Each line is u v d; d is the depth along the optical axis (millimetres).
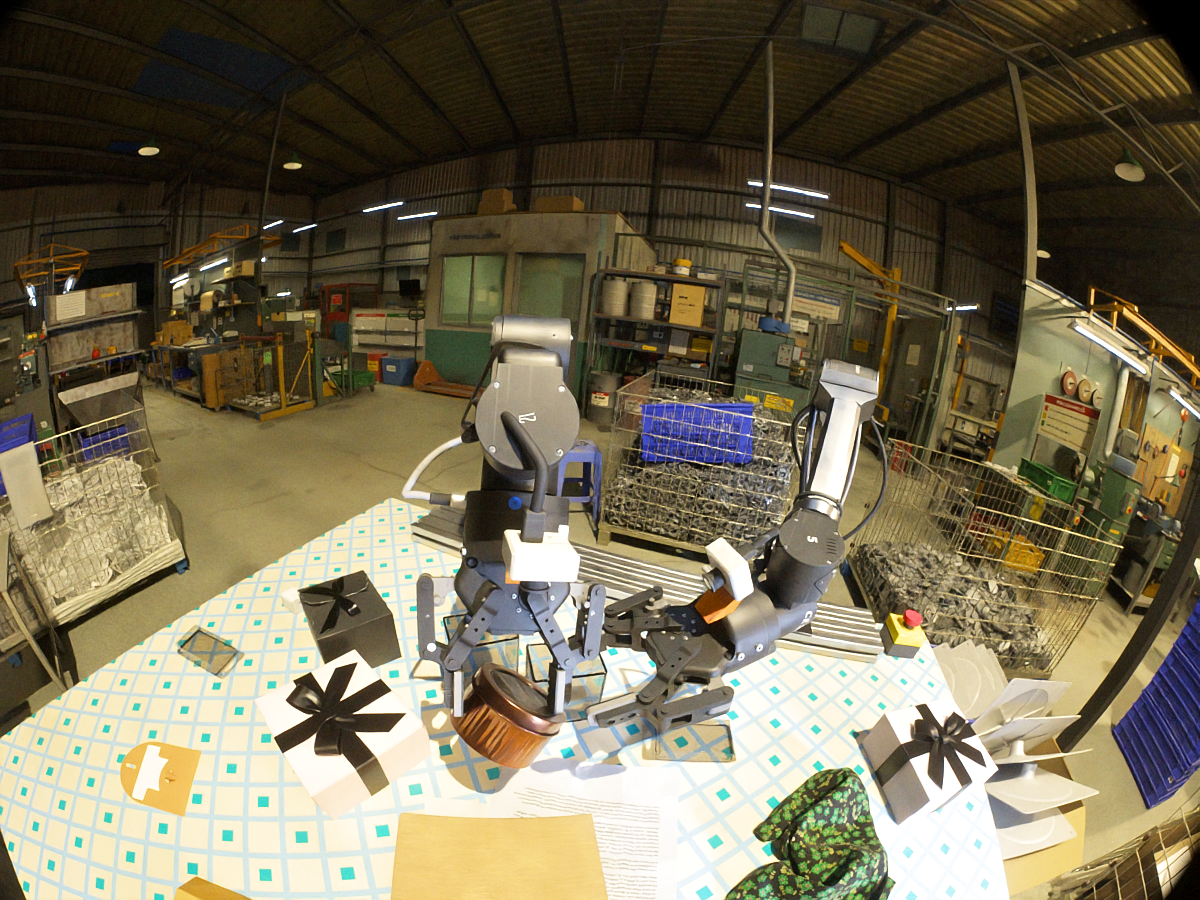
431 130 6511
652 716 255
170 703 322
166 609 1214
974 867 163
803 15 2137
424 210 8689
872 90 2999
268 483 2538
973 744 293
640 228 7274
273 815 257
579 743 441
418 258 8961
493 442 219
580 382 5475
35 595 609
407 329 6122
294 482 2616
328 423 3999
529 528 215
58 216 2761
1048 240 3660
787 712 483
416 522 834
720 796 365
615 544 2367
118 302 1953
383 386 5980
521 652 585
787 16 2290
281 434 3539
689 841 312
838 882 200
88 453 1765
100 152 2535
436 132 6644
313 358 4422
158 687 333
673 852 299
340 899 198
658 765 413
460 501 279
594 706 262
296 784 305
